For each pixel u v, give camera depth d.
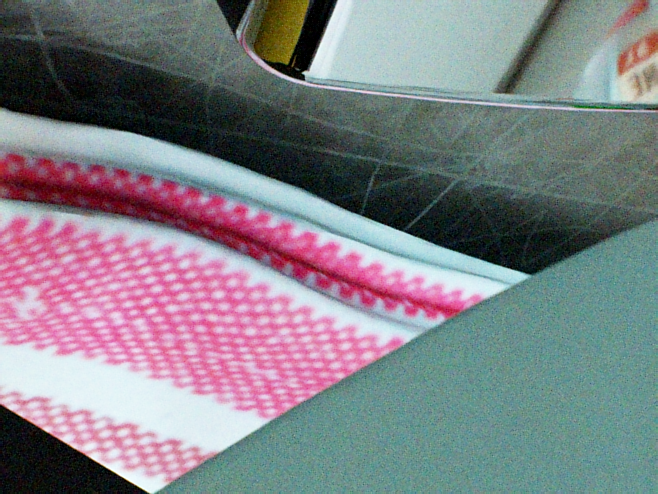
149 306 0.171
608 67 0.113
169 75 0.176
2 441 0.122
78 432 0.189
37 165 0.158
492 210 0.203
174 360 0.180
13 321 0.167
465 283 0.188
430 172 0.196
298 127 0.185
